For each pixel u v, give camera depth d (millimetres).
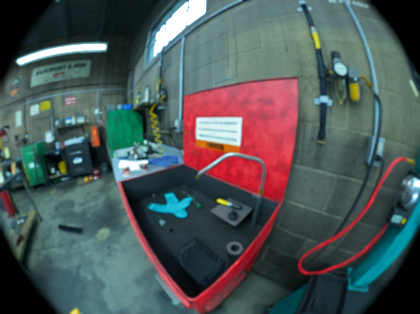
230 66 649
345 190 340
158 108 1310
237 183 687
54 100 1568
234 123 642
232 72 654
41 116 1318
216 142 754
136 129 1824
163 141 1480
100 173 2692
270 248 663
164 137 1445
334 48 241
